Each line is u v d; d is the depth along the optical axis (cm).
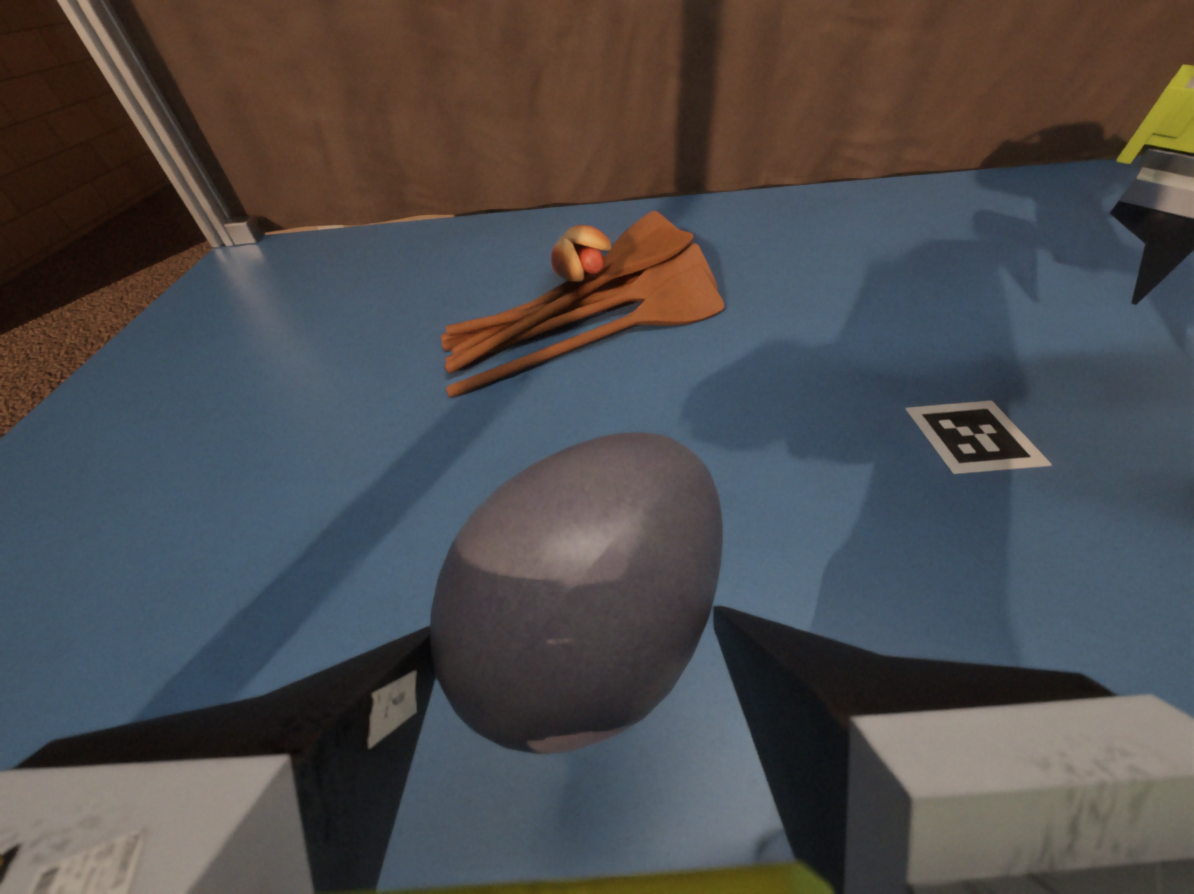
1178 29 53.3
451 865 18.6
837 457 31.1
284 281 54.7
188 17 49.9
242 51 52.0
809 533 27.5
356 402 38.7
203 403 40.1
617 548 9.0
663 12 51.1
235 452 35.7
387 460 34.0
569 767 20.6
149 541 30.6
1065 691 6.4
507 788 20.2
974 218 52.8
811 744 6.9
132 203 376.5
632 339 41.8
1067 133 60.6
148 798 5.2
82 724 23.2
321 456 34.7
